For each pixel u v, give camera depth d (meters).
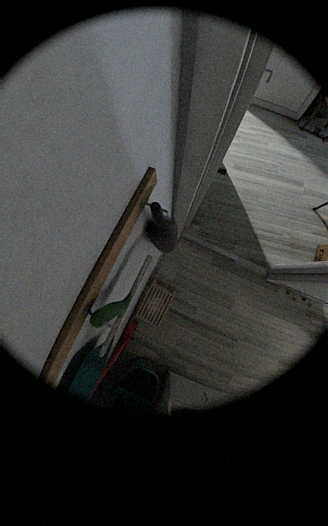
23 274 0.135
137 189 0.303
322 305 1.370
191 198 0.654
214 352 1.336
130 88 0.167
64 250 0.180
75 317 0.247
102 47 0.112
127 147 0.215
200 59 0.219
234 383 1.241
